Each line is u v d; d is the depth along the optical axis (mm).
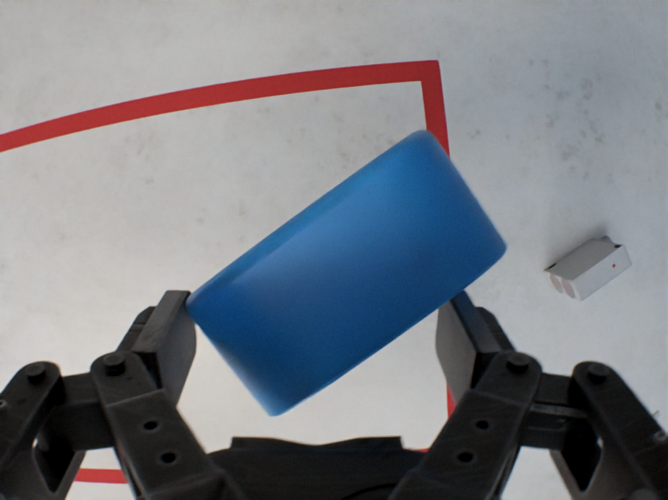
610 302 405
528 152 385
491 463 73
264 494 74
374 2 366
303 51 369
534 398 102
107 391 94
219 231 385
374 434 412
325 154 380
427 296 122
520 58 375
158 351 112
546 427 104
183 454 73
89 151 373
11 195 374
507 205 390
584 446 104
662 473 72
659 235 399
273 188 382
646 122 385
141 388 96
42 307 388
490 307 401
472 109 379
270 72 371
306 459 82
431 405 410
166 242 385
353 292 121
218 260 388
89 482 411
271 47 368
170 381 121
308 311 121
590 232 396
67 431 98
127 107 369
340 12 366
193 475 69
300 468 80
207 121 374
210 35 365
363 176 119
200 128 374
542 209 392
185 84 369
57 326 390
